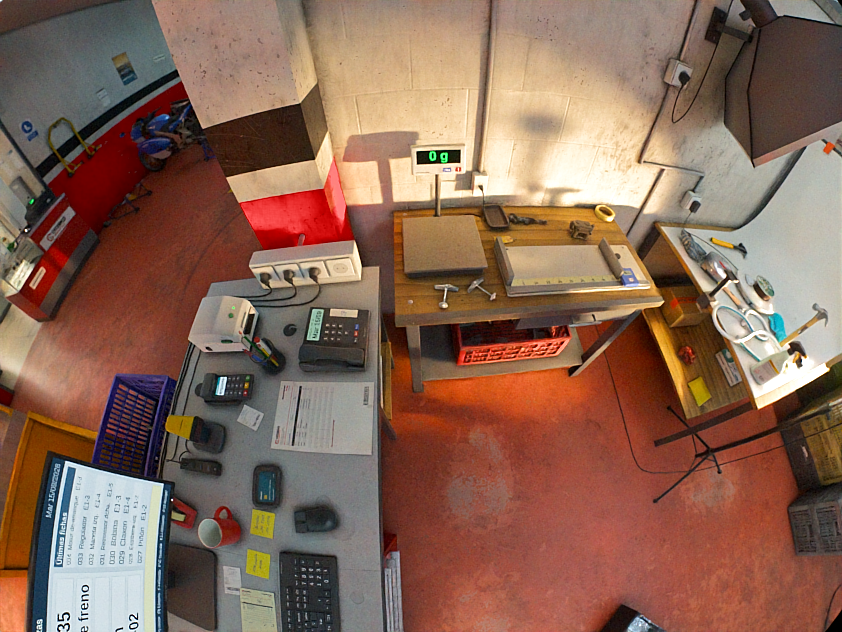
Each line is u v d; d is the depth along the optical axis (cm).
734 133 67.6
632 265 107.0
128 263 261.6
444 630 96.6
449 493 138.5
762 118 46.4
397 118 96.6
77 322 216.8
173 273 243.1
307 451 74.0
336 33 69.5
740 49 47.1
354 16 65.5
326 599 50.8
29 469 73.2
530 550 117.3
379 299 101.9
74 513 28.1
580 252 111.8
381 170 115.0
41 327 216.9
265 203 95.5
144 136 334.3
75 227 252.4
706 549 94.6
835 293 66.8
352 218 135.1
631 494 125.4
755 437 80.9
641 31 60.9
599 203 129.1
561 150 106.7
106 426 77.2
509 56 77.0
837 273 64.7
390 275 170.8
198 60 52.1
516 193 126.1
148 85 357.0
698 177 108.6
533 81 83.8
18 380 173.2
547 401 162.9
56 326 215.9
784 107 38.4
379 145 105.5
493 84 85.8
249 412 80.4
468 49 75.8
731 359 129.5
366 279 107.2
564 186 121.9
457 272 107.0
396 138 103.4
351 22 67.1
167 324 208.3
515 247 114.3
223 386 80.4
